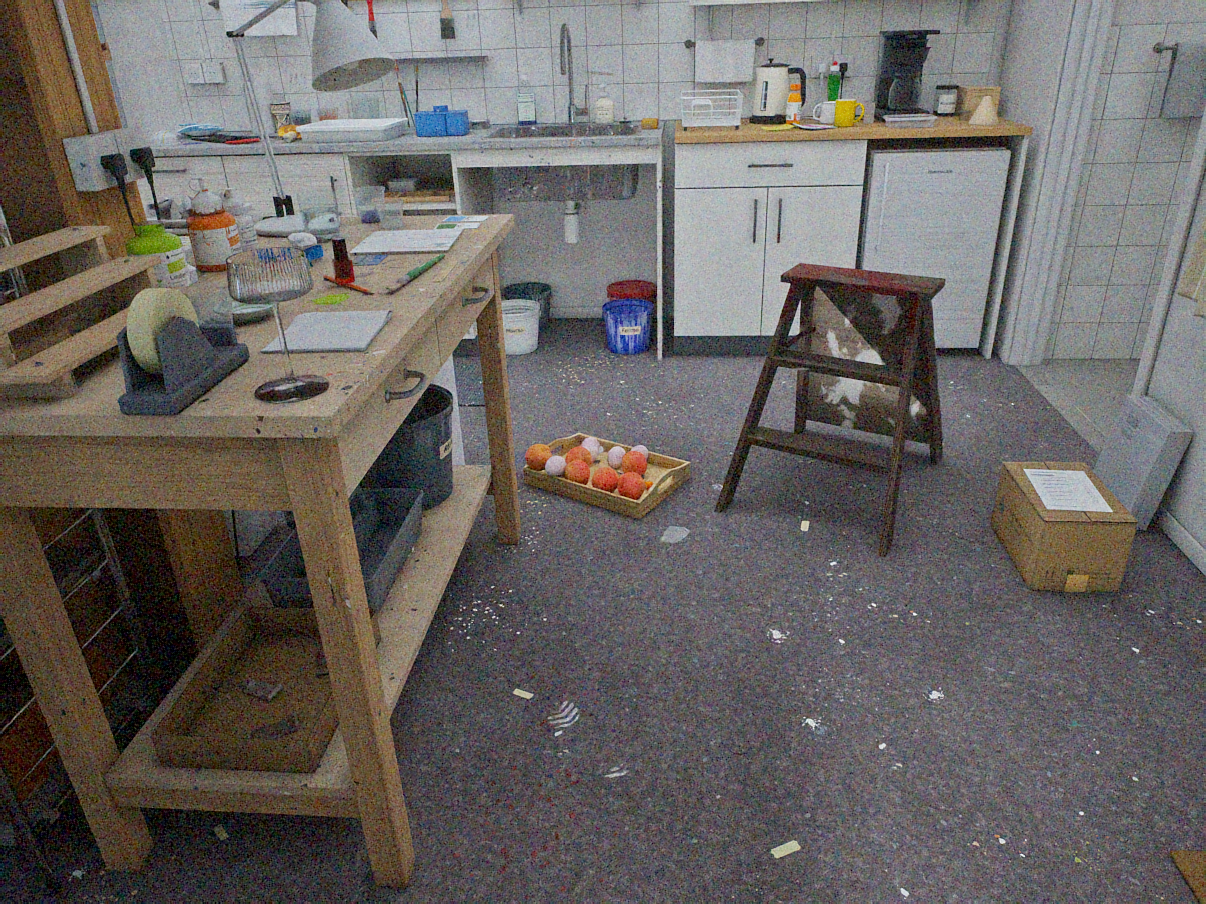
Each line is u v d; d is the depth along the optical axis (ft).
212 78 12.627
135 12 12.443
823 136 10.554
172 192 11.561
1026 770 5.330
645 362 11.982
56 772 4.980
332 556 3.785
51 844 5.068
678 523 8.096
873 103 11.119
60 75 4.648
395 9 12.116
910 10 11.580
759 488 8.651
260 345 4.116
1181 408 7.471
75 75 4.745
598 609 6.942
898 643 6.447
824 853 4.847
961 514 8.076
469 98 12.553
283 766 4.535
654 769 5.433
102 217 4.993
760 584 7.178
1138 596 6.866
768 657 6.352
